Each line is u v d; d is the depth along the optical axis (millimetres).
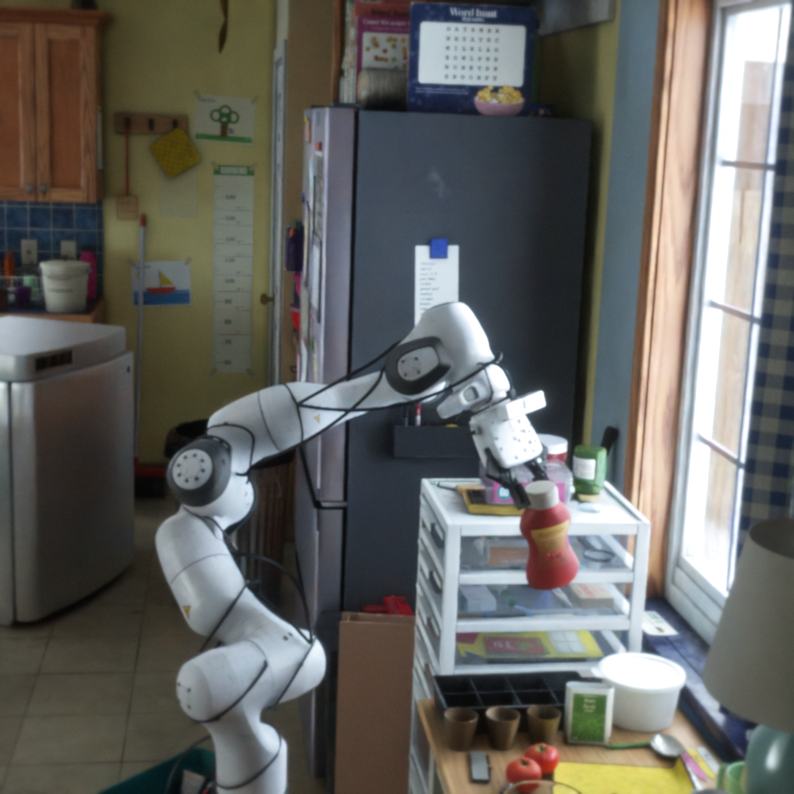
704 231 2760
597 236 3234
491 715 2319
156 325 6292
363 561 3314
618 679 2388
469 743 2284
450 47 3128
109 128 6074
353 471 3262
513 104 3163
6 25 5620
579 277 3238
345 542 3311
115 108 6059
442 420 3263
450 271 3190
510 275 3213
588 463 2646
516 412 2102
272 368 6226
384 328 3197
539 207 3188
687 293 2813
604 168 3180
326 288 3157
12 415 4392
